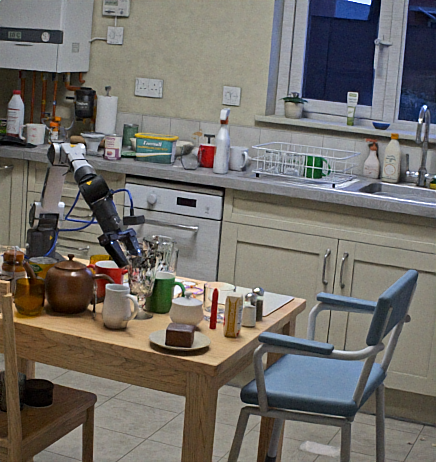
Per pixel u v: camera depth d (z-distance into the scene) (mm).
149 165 4247
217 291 2544
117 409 3951
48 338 2450
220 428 3849
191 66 4715
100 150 4613
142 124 4853
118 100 4889
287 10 4637
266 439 2961
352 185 4186
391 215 3879
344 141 4490
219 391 4251
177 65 4741
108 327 2495
